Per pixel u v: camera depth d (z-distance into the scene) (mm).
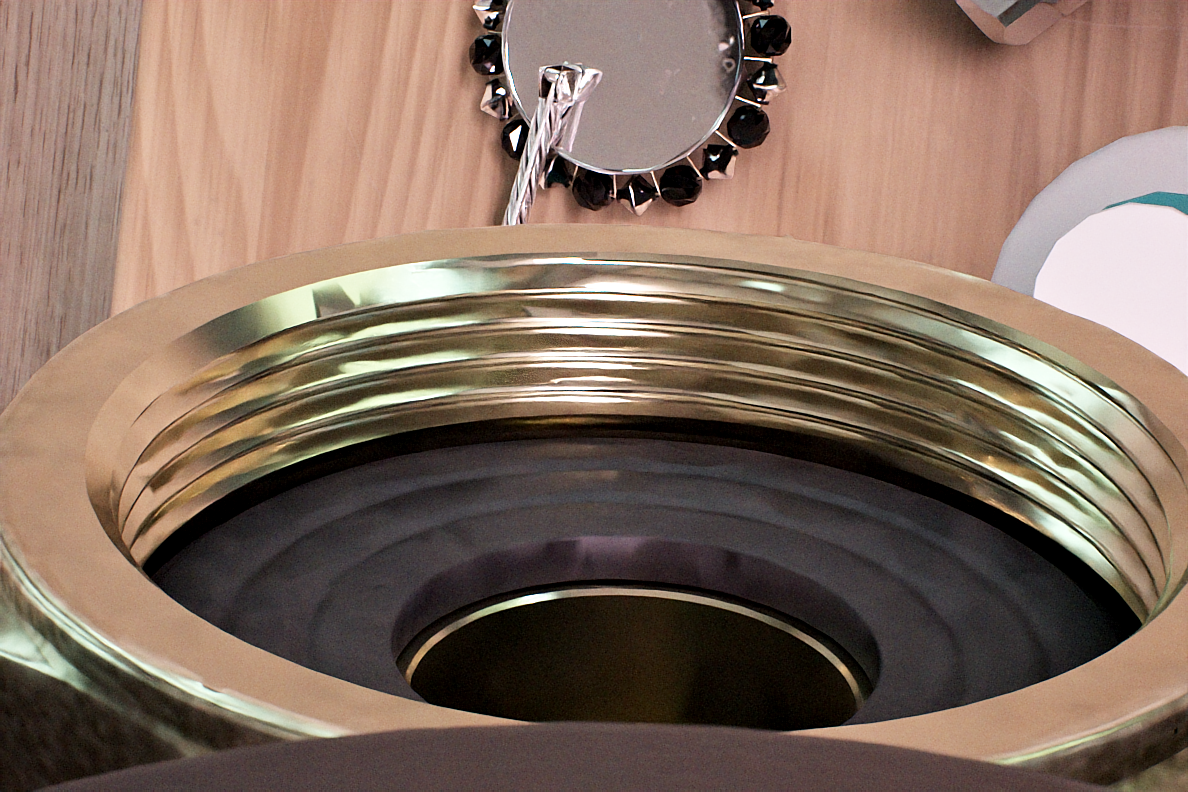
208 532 208
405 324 215
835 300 216
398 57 474
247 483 210
